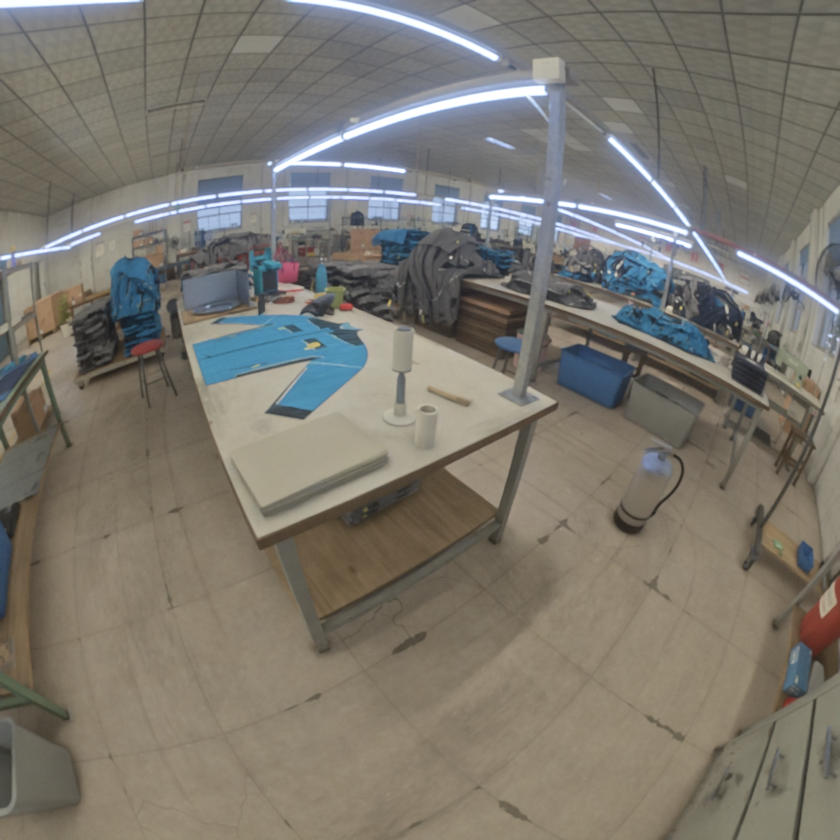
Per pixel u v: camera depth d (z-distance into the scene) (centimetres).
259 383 108.3
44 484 128.4
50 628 61.3
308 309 176.5
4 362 329.9
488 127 627.1
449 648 104.6
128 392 237.5
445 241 333.4
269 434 84.7
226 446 78.8
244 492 66.6
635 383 238.4
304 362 124.3
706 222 875.0
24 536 73.8
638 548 142.6
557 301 266.2
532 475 188.5
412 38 232.2
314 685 87.9
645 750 58.4
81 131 178.5
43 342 405.0
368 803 52.9
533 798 52.8
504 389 115.6
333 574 110.7
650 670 88.1
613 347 423.7
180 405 225.1
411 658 100.6
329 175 1217.6
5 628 33.6
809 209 209.8
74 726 32.5
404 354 83.7
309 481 67.3
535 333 98.8
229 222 1081.3
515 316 317.6
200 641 91.5
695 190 578.4
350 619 99.8
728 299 271.0
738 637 86.8
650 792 40.7
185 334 152.6
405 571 114.9
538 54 232.5
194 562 120.4
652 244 371.7
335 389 106.9
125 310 246.0
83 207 595.8
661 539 146.5
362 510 129.7
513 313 310.1
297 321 167.7
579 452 209.9
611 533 151.8
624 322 236.4
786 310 517.1
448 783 61.0
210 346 135.9
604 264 394.3
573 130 514.0
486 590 126.1
